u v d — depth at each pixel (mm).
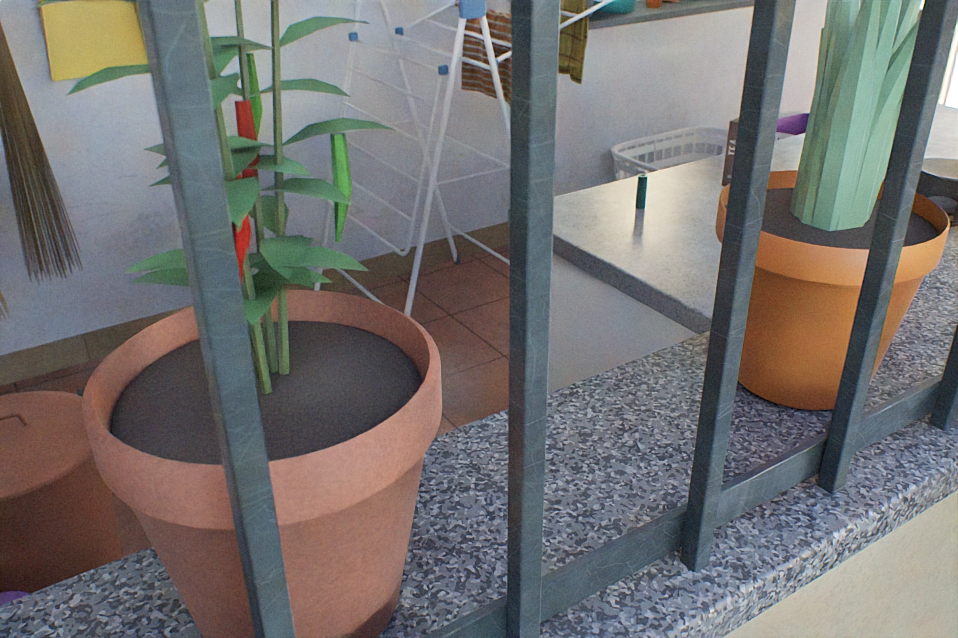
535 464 358
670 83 3387
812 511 509
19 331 2411
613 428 580
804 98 3869
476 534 494
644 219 1232
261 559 298
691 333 1030
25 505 1436
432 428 376
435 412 377
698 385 625
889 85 507
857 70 493
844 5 498
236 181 310
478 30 2548
